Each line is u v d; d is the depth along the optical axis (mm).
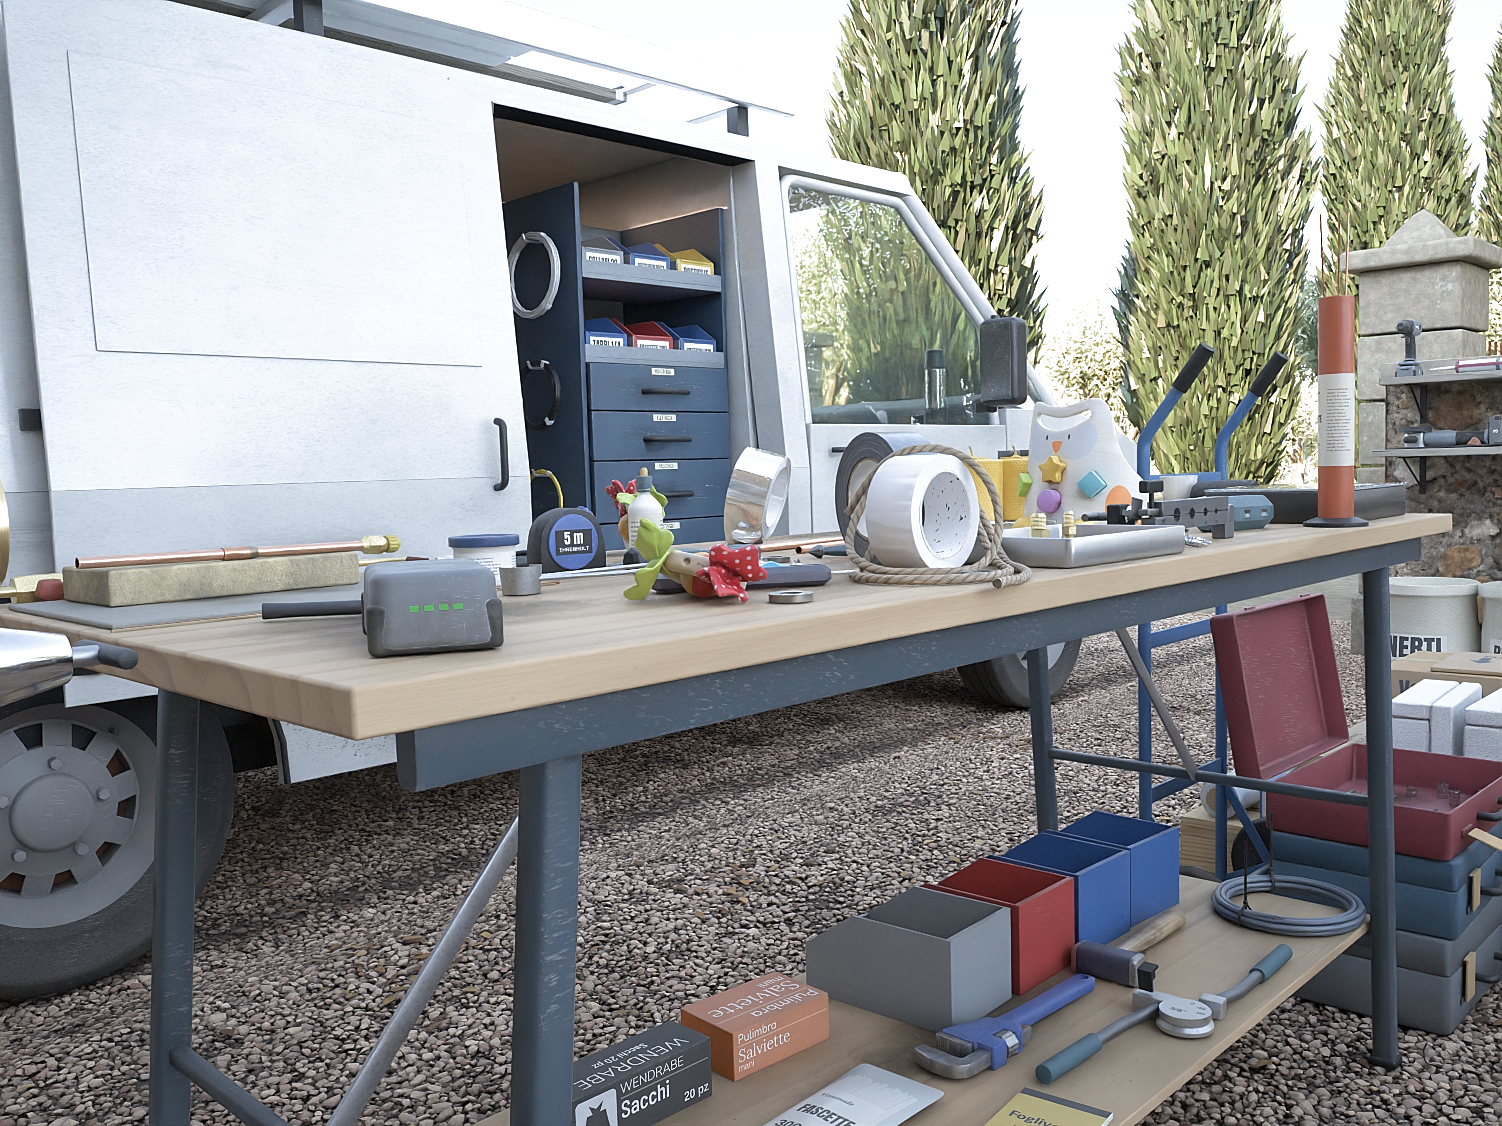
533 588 1038
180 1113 1163
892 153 10472
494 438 2839
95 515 2228
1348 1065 1939
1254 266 13929
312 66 2585
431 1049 2088
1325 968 2125
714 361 3762
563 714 729
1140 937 1801
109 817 2427
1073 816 3329
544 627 815
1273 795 2169
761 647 804
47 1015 2248
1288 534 1513
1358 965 2086
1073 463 1606
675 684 792
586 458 3426
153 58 2354
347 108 2632
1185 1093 1860
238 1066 2035
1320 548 1495
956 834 3196
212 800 2522
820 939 1696
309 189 2557
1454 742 2483
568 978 757
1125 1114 1366
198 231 2388
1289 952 1756
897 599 918
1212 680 5280
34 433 2257
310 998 2300
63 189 2224
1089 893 1811
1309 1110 1796
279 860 3189
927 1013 1587
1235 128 14052
